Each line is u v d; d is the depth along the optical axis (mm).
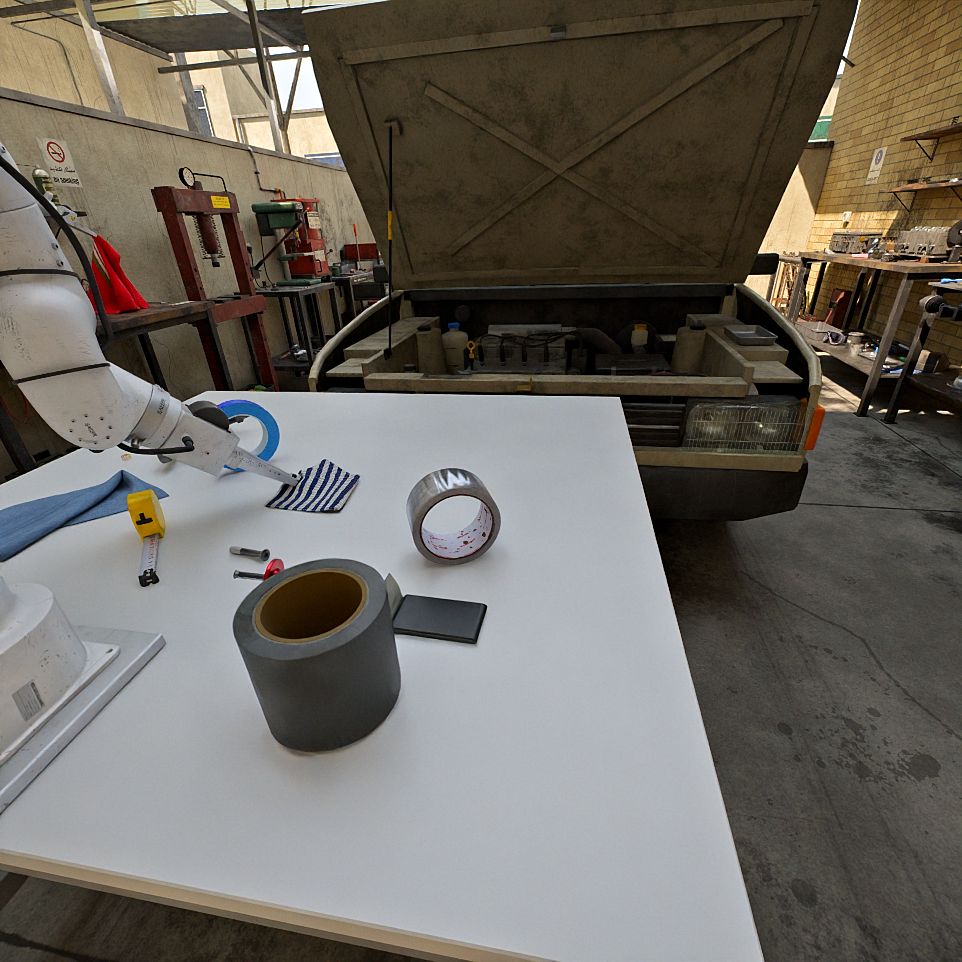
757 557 1865
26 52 4338
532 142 1601
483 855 314
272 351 4194
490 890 297
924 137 3405
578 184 1708
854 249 3578
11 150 2217
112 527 693
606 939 275
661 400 1566
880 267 2943
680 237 1851
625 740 379
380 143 1647
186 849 323
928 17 3631
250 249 3721
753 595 1679
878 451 2648
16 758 370
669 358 2273
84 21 2566
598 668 442
